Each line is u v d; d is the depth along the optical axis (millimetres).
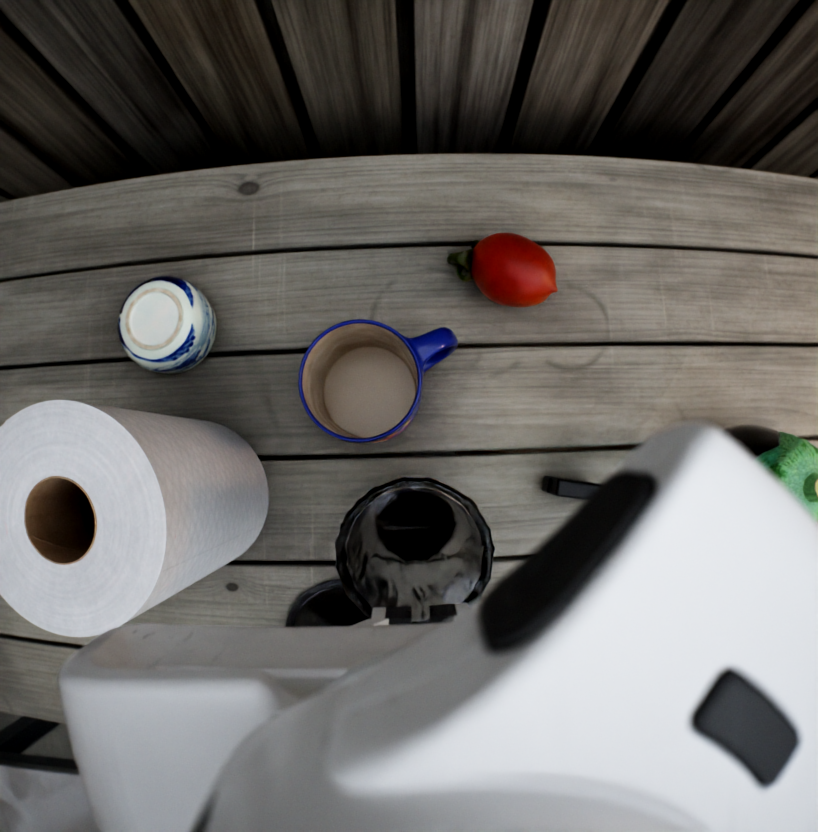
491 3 459
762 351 532
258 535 533
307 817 62
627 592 72
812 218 538
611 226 541
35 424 308
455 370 537
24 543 305
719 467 78
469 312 539
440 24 492
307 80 579
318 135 701
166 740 129
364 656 172
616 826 58
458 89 607
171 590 346
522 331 537
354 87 597
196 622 529
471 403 535
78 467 306
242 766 86
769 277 536
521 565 95
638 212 541
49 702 527
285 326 542
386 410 528
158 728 129
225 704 129
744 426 460
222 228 548
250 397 539
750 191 541
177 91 584
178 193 551
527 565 94
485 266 489
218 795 81
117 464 306
